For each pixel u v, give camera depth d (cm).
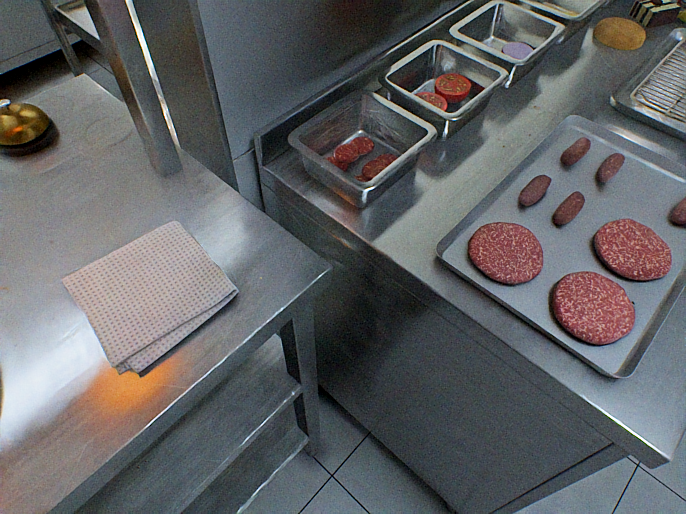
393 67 79.5
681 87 85.3
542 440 65.8
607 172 72.4
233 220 65.6
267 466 110.3
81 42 250.3
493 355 61.5
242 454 111.7
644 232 66.0
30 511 44.7
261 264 61.5
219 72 60.9
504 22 94.3
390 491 128.9
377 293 73.4
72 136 74.8
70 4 108.5
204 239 63.6
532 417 64.0
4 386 51.5
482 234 65.2
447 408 81.2
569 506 127.7
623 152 78.0
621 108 83.1
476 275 63.4
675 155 78.0
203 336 55.4
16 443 48.2
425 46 83.4
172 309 56.1
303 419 105.3
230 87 63.7
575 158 74.4
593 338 56.6
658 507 128.0
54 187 68.5
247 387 87.1
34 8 205.6
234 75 63.0
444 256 65.1
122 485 77.2
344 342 96.4
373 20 78.3
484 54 85.3
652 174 75.2
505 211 70.1
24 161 71.4
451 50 83.2
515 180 73.8
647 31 100.1
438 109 73.3
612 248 64.2
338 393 121.8
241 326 56.3
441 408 82.9
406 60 80.8
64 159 71.8
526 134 80.3
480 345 62.2
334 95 77.7
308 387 90.9
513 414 67.0
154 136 64.0
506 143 78.9
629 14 103.8
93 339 54.9
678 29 97.5
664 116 83.6
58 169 70.6
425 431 95.1
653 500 128.9
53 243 62.7
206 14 54.8
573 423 58.3
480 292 62.0
